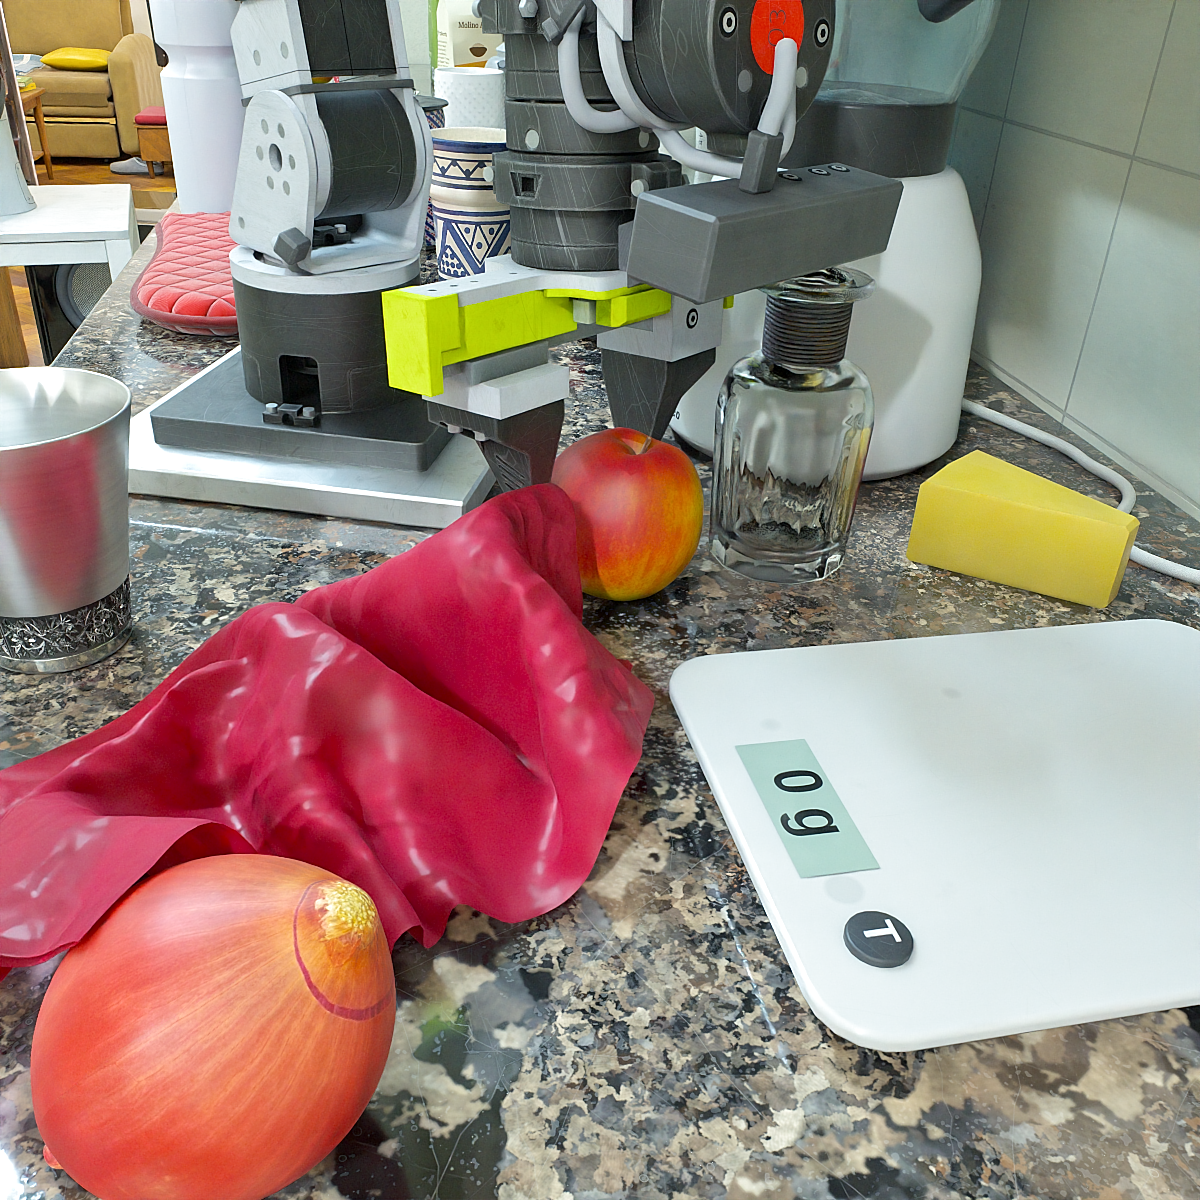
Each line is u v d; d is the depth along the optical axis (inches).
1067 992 11.02
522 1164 9.98
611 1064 10.91
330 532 20.31
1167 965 11.37
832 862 12.44
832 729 14.60
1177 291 23.18
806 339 17.55
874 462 22.39
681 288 13.14
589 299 16.42
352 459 21.32
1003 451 25.06
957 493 19.31
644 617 18.20
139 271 34.94
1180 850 12.87
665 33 13.11
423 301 14.22
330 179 19.71
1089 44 25.64
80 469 14.62
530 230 16.02
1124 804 13.54
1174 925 11.85
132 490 21.23
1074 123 26.35
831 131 20.46
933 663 16.07
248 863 9.21
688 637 17.73
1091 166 25.80
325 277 20.73
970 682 15.69
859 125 20.31
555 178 15.29
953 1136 10.40
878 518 21.79
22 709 15.40
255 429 21.35
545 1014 11.39
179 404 22.14
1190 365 22.92
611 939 12.28
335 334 21.30
